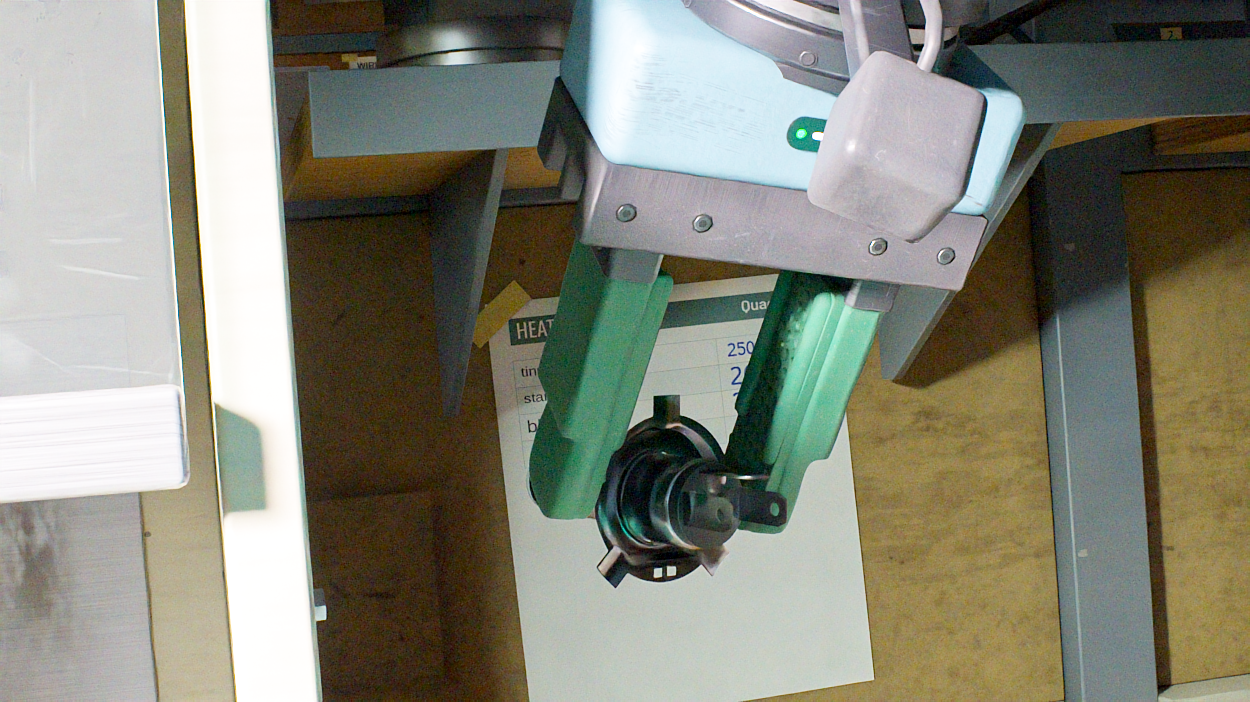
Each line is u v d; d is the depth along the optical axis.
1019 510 1.085
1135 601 1.077
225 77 0.328
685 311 1.039
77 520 0.814
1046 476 1.089
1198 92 0.789
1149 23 5.078
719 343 1.044
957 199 0.323
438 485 1.008
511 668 1.016
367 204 0.990
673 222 0.403
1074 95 0.775
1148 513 1.104
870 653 1.061
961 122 0.326
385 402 1.003
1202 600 1.112
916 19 0.380
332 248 0.998
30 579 0.809
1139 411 1.104
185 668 0.827
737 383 1.046
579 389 0.432
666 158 0.393
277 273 0.330
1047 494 1.089
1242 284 1.121
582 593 1.023
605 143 0.391
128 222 0.825
